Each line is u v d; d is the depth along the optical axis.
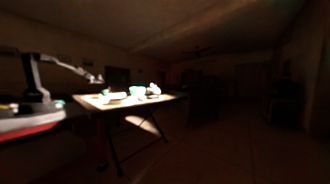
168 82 6.069
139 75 4.360
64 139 0.642
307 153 0.884
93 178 0.614
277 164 0.752
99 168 0.641
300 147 0.971
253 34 2.600
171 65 6.088
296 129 1.371
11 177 0.390
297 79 1.590
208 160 0.780
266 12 1.828
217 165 0.732
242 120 1.722
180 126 1.421
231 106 2.921
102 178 0.615
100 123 0.617
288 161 0.784
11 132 0.346
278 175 0.658
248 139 1.102
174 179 0.617
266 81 3.853
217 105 1.576
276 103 1.741
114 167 0.698
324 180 0.628
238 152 0.881
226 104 3.233
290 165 0.744
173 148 0.921
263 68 4.757
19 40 2.013
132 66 4.058
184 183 0.592
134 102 0.687
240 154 0.855
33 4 1.739
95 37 2.926
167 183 0.591
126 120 1.621
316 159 0.812
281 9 1.751
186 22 2.031
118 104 0.602
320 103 1.157
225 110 2.420
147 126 1.400
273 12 1.825
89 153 0.617
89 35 2.812
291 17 1.946
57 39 2.409
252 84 4.985
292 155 0.855
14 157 0.479
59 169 0.498
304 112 1.320
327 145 1.014
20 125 0.370
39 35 2.198
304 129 1.263
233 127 1.419
